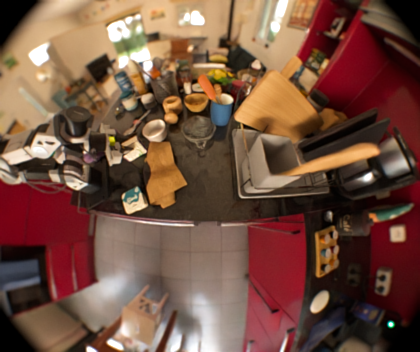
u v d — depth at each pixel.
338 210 0.304
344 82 0.267
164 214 0.303
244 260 0.999
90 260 0.783
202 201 0.321
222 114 0.367
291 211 0.315
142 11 1.166
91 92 1.546
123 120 0.440
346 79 0.246
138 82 0.451
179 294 0.836
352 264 0.219
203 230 1.107
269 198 0.329
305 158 0.241
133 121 0.435
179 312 0.743
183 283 0.890
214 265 0.978
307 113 0.242
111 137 0.232
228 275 0.939
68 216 0.626
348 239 0.265
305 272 0.259
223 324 0.693
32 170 0.092
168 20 1.730
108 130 0.244
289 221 0.435
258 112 0.270
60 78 1.120
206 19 1.846
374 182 0.206
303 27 0.371
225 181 0.345
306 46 0.314
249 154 0.282
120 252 0.948
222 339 0.590
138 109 0.468
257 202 0.324
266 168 0.195
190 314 0.741
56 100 1.272
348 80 0.245
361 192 0.265
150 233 1.064
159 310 0.555
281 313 0.294
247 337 0.466
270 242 0.570
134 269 0.896
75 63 0.795
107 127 0.256
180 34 2.322
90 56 1.035
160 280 0.882
